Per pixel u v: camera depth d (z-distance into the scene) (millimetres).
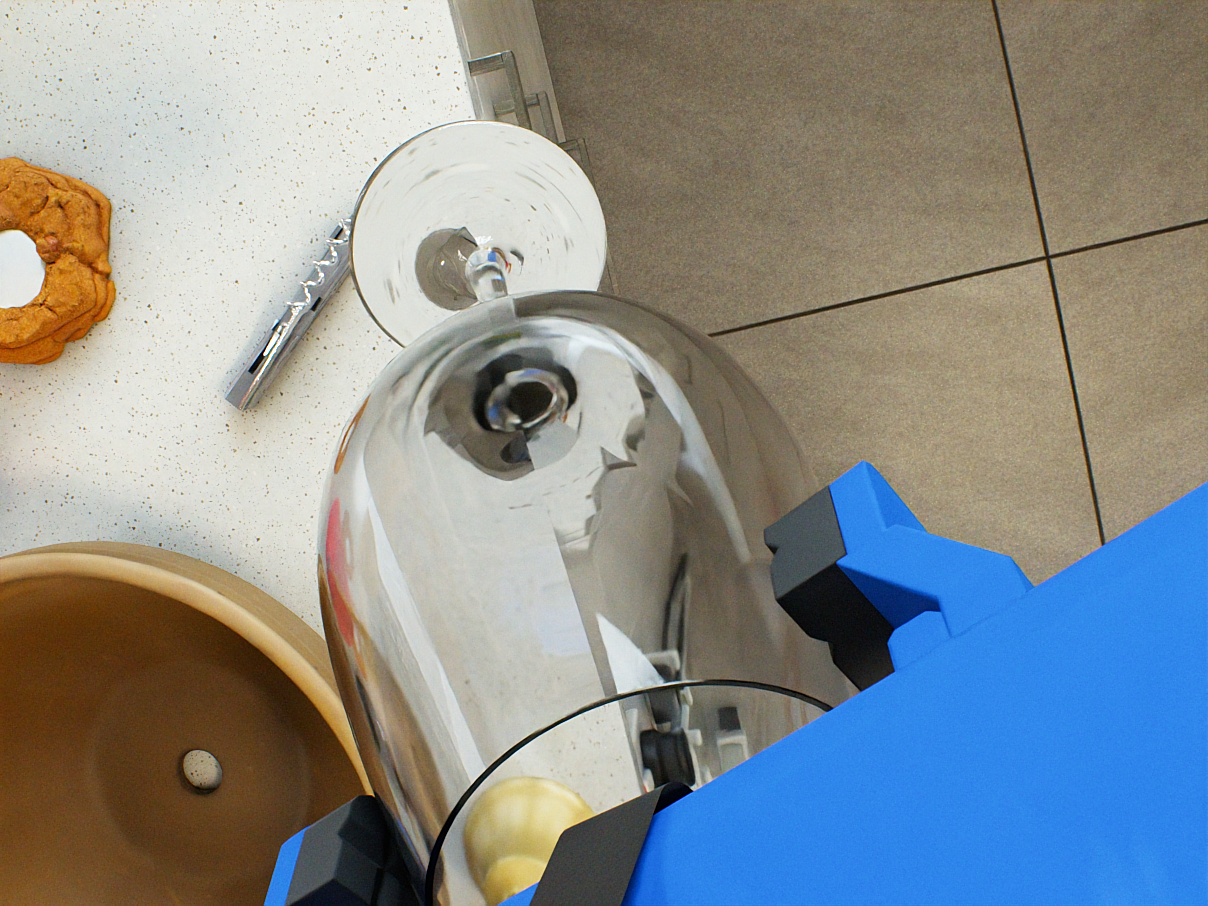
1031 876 79
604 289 1494
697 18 1444
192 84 615
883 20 1429
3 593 556
